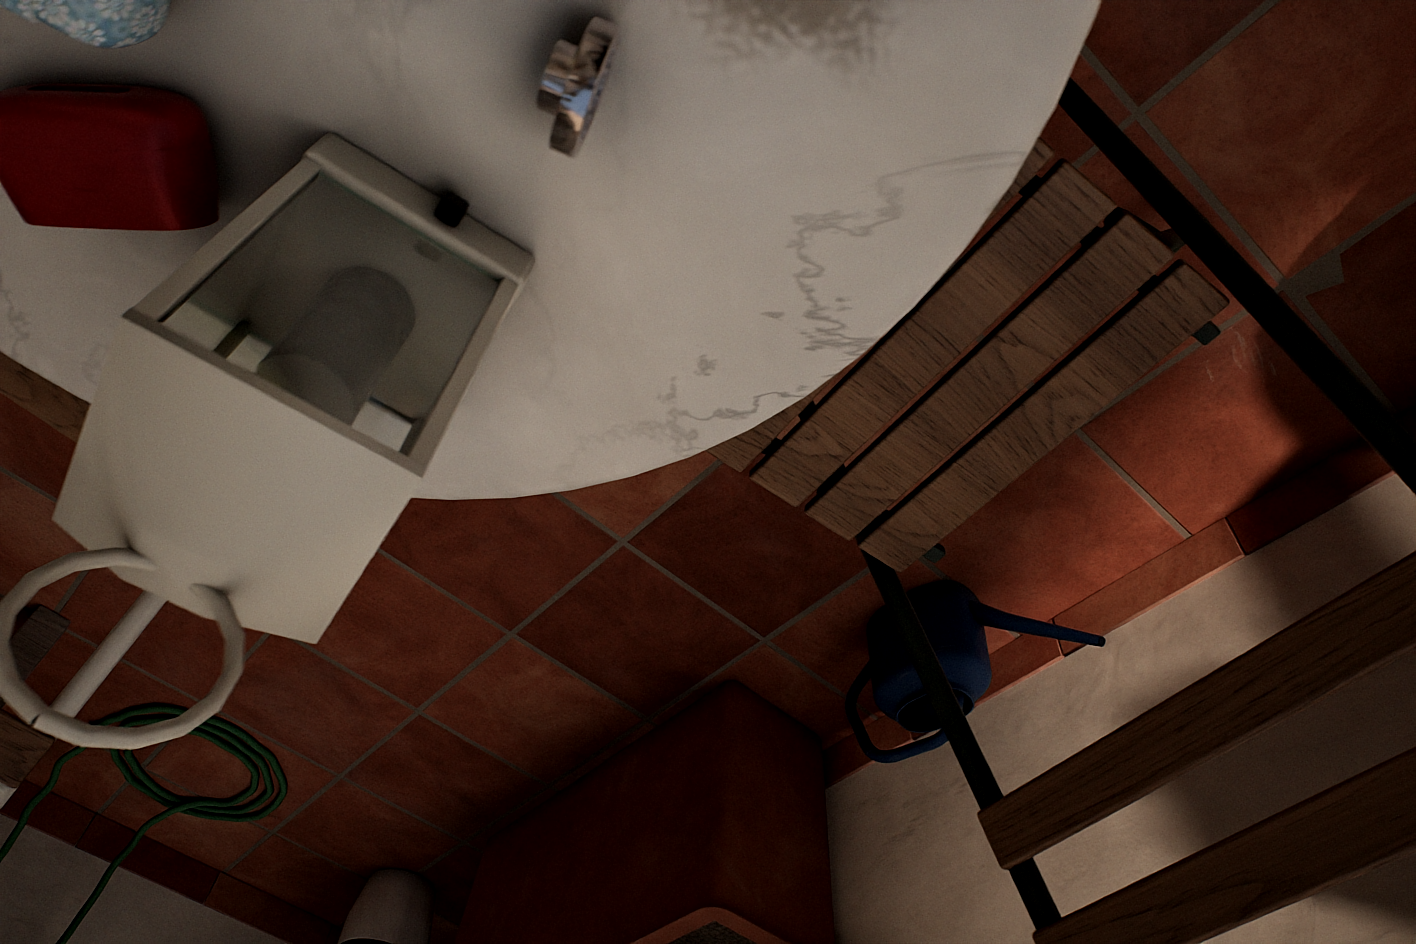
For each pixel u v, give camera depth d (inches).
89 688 34.21
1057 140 44.94
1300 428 52.76
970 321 29.93
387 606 67.03
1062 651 60.00
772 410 20.56
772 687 68.49
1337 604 24.65
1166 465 54.89
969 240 18.09
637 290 19.13
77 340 20.95
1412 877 39.17
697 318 19.38
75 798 84.86
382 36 16.69
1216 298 28.82
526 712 72.41
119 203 17.27
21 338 21.05
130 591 68.39
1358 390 25.55
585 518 60.83
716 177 17.67
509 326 19.85
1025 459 32.76
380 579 65.52
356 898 90.81
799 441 33.08
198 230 19.16
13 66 17.54
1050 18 15.65
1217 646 52.18
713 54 16.42
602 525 61.07
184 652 71.81
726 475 57.90
